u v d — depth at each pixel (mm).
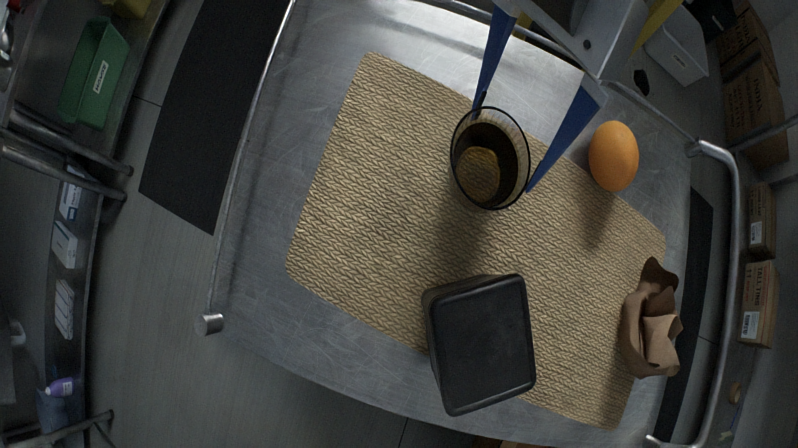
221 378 1176
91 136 1087
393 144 414
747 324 887
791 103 727
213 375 1177
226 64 1306
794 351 560
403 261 400
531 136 414
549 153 285
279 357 392
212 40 1323
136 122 1295
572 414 377
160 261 1224
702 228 1209
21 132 703
